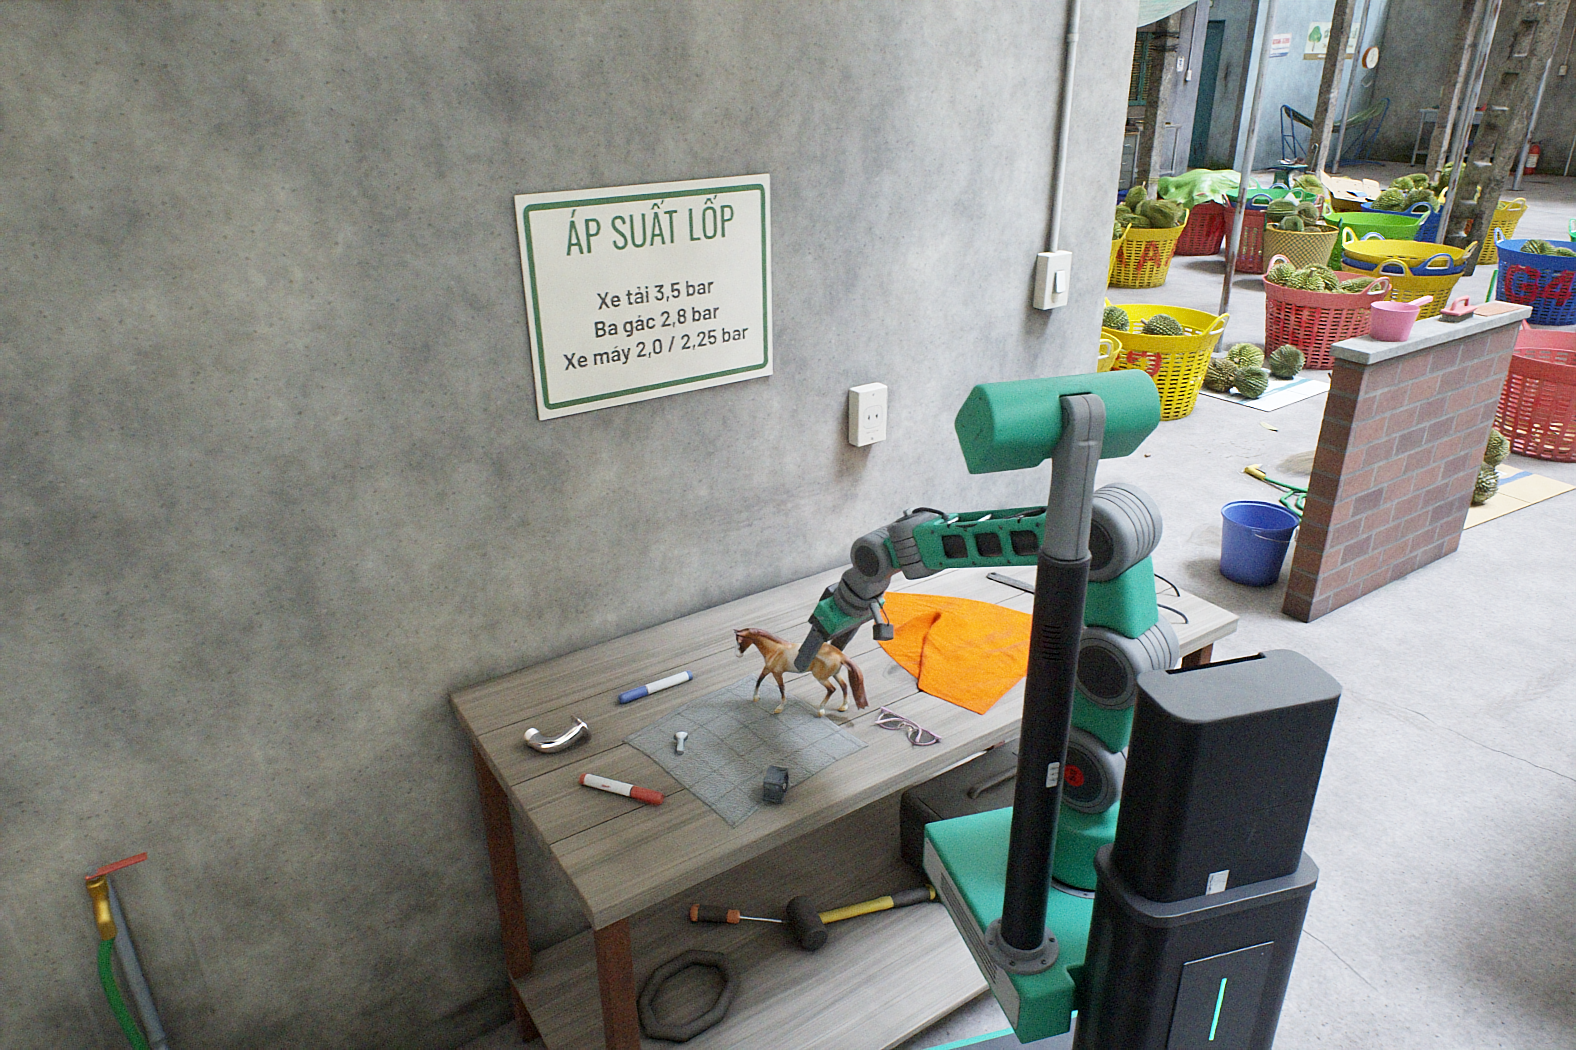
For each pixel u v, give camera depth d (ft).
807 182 6.190
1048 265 7.378
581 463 5.994
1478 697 10.516
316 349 5.002
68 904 5.242
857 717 5.731
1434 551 13.106
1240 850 3.623
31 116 4.129
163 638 5.063
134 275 4.497
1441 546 13.172
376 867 6.151
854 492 7.241
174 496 4.877
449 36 4.860
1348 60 52.615
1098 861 3.823
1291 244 26.672
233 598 5.181
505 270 5.375
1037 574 3.549
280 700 5.489
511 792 5.219
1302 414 18.404
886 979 6.706
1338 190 31.197
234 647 5.265
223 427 4.893
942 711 5.760
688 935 7.052
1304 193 27.990
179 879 5.515
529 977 6.748
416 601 5.722
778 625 6.624
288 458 5.100
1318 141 34.862
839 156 6.251
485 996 6.945
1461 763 9.568
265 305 4.816
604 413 5.967
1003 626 6.577
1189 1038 3.884
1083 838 4.409
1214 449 16.889
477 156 5.109
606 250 5.618
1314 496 11.421
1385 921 7.874
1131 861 3.688
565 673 6.144
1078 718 4.324
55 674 4.855
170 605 5.030
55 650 4.821
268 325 4.852
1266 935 3.772
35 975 5.271
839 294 6.596
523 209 5.299
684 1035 6.258
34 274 4.304
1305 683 3.506
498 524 5.837
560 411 5.789
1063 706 3.683
